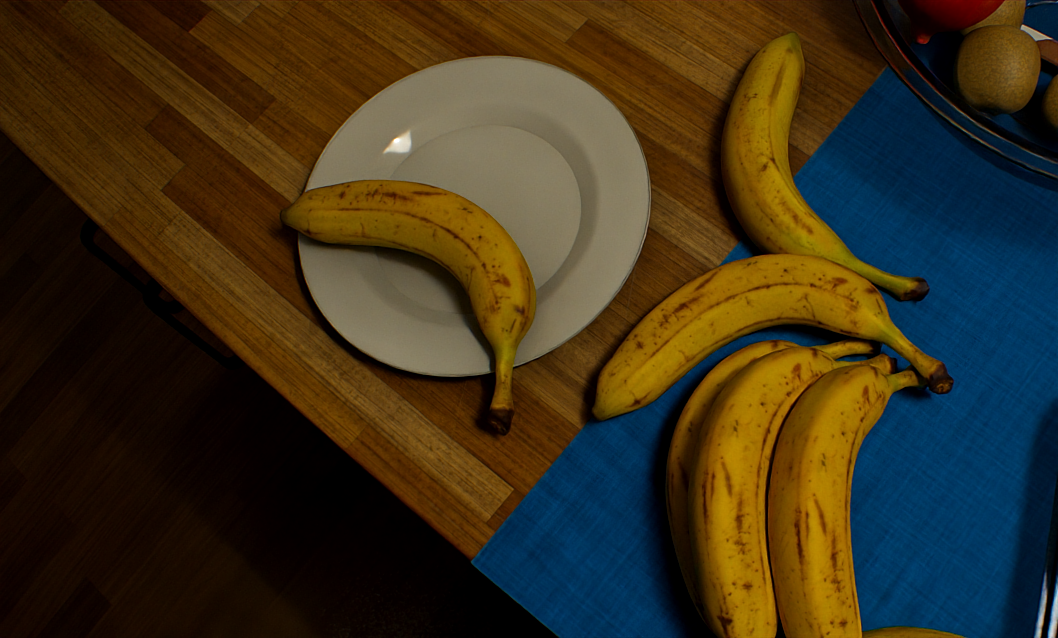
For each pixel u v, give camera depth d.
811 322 0.532
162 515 1.494
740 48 0.626
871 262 0.572
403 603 1.435
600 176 0.584
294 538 1.474
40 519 1.500
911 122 0.602
